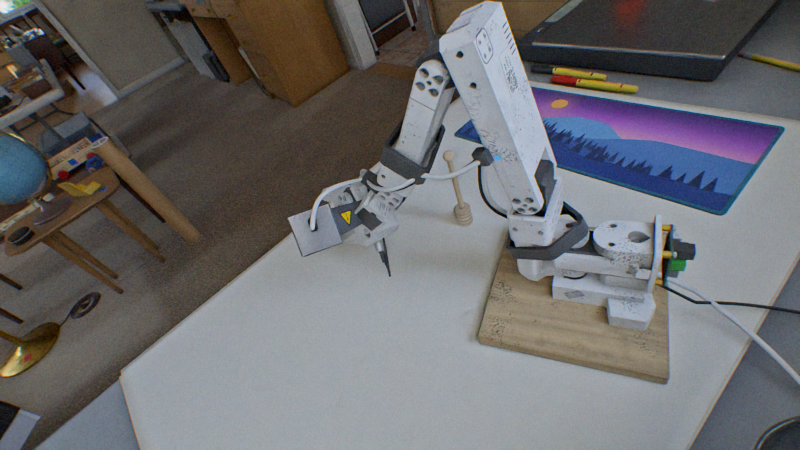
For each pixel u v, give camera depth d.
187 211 2.303
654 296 0.347
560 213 0.358
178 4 3.159
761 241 0.368
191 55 4.030
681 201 0.421
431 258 0.478
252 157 2.525
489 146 0.269
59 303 2.052
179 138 3.156
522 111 0.268
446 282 0.446
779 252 0.356
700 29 0.582
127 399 0.474
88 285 2.085
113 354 1.660
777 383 0.305
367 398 0.381
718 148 0.455
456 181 0.453
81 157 2.087
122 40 4.440
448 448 0.330
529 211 0.298
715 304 0.320
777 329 0.329
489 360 0.370
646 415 0.303
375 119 2.368
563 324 0.355
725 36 0.552
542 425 0.320
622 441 0.297
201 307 0.545
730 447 0.287
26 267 2.442
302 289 0.509
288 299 0.504
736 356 0.311
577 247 0.329
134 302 1.862
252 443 0.386
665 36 0.598
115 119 4.100
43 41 5.133
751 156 0.433
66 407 1.535
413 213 0.543
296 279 0.525
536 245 0.332
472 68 0.231
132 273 2.035
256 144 2.639
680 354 0.325
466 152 0.601
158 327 1.690
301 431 0.379
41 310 2.059
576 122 0.565
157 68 4.753
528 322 0.367
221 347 0.483
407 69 2.707
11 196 1.509
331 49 2.859
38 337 1.857
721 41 0.547
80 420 0.493
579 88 0.652
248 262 1.805
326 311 0.471
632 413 0.307
